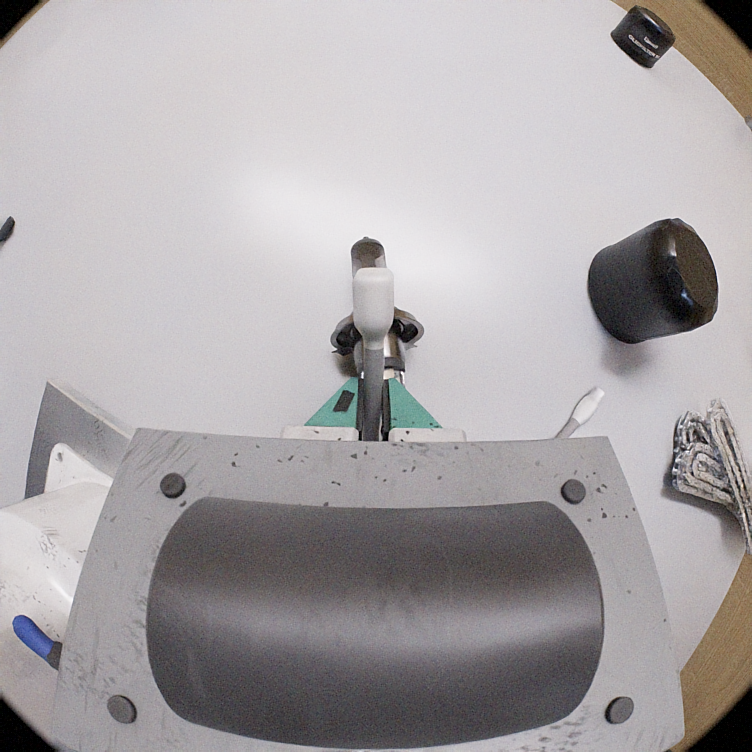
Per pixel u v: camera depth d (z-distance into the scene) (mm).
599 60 235
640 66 245
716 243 230
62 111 184
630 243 168
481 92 213
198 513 52
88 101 187
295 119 199
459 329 199
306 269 194
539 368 201
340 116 202
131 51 193
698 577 207
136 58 193
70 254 181
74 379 177
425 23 216
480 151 208
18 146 178
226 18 202
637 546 61
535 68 222
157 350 184
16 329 173
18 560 82
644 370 209
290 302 192
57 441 159
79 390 177
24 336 174
